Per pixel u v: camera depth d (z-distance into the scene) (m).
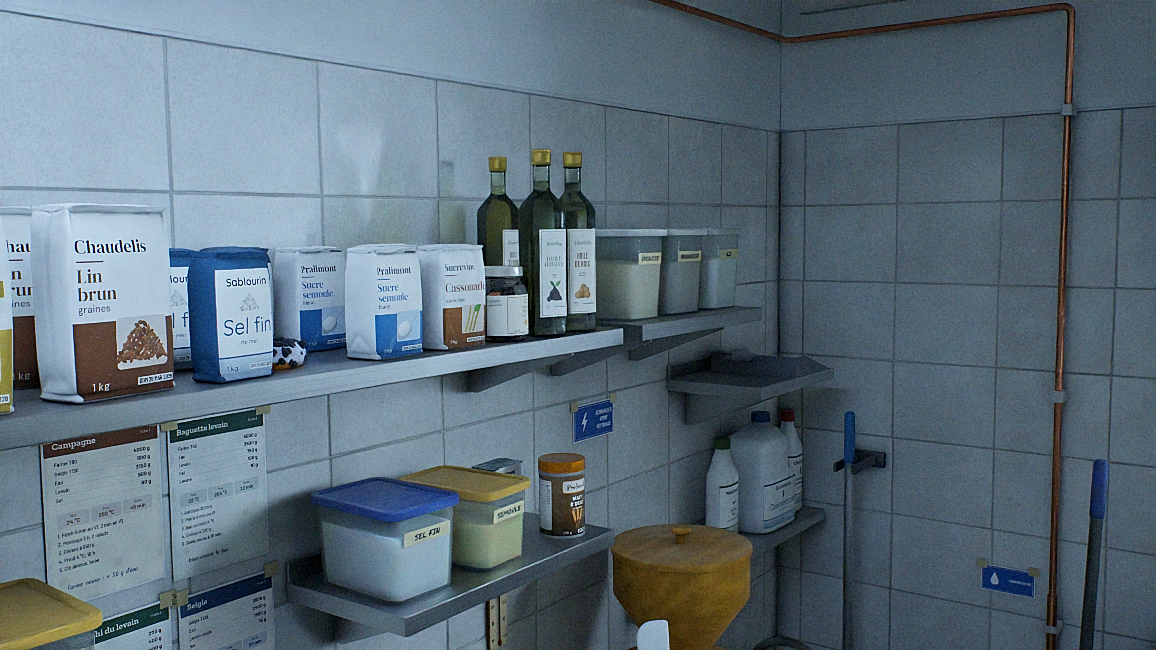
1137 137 2.312
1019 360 2.494
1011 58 2.458
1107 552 2.414
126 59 1.309
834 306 2.759
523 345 1.540
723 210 2.577
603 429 2.194
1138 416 2.353
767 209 2.772
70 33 1.251
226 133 1.429
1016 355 2.498
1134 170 2.320
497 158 1.763
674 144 2.376
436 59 1.753
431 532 1.475
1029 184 2.450
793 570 2.891
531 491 2.010
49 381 1.037
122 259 1.051
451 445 1.821
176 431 1.386
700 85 2.468
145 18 1.330
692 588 1.932
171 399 1.080
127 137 1.315
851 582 2.657
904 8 2.596
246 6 1.452
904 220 2.631
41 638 1.035
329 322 1.456
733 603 1.969
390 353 1.355
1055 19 2.396
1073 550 2.457
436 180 1.761
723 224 2.580
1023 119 2.447
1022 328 2.485
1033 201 2.449
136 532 1.347
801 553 2.874
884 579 2.737
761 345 2.780
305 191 1.542
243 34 1.447
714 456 2.449
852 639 2.803
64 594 1.143
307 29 1.536
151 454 1.359
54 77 1.238
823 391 2.796
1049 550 2.488
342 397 1.617
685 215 2.430
